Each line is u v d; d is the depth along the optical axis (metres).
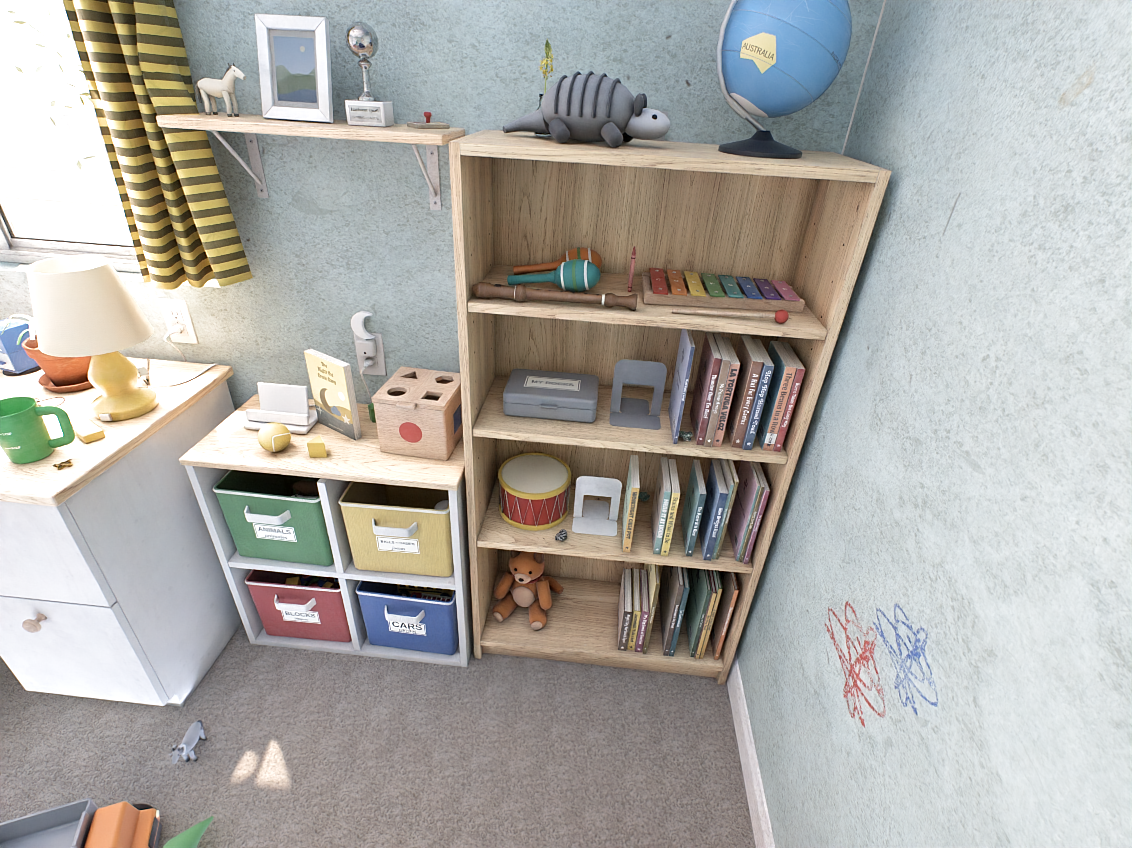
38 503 0.992
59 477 1.027
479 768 1.304
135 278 1.366
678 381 1.157
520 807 1.239
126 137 1.049
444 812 1.223
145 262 1.213
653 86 1.063
